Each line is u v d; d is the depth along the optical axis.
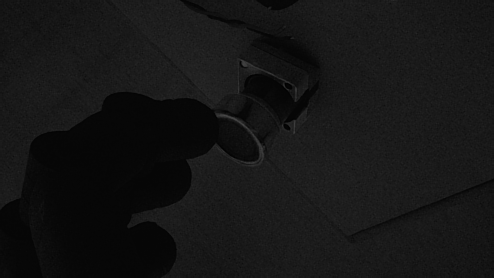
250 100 0.360
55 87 0.597
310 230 0.648
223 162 0.634
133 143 0.257
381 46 0.348
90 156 0.240
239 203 0.630
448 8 0.317
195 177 0.621
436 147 0.368
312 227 0.649
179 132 0.272
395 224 0.419
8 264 0.244
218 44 0.404
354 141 0.395
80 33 0.615
